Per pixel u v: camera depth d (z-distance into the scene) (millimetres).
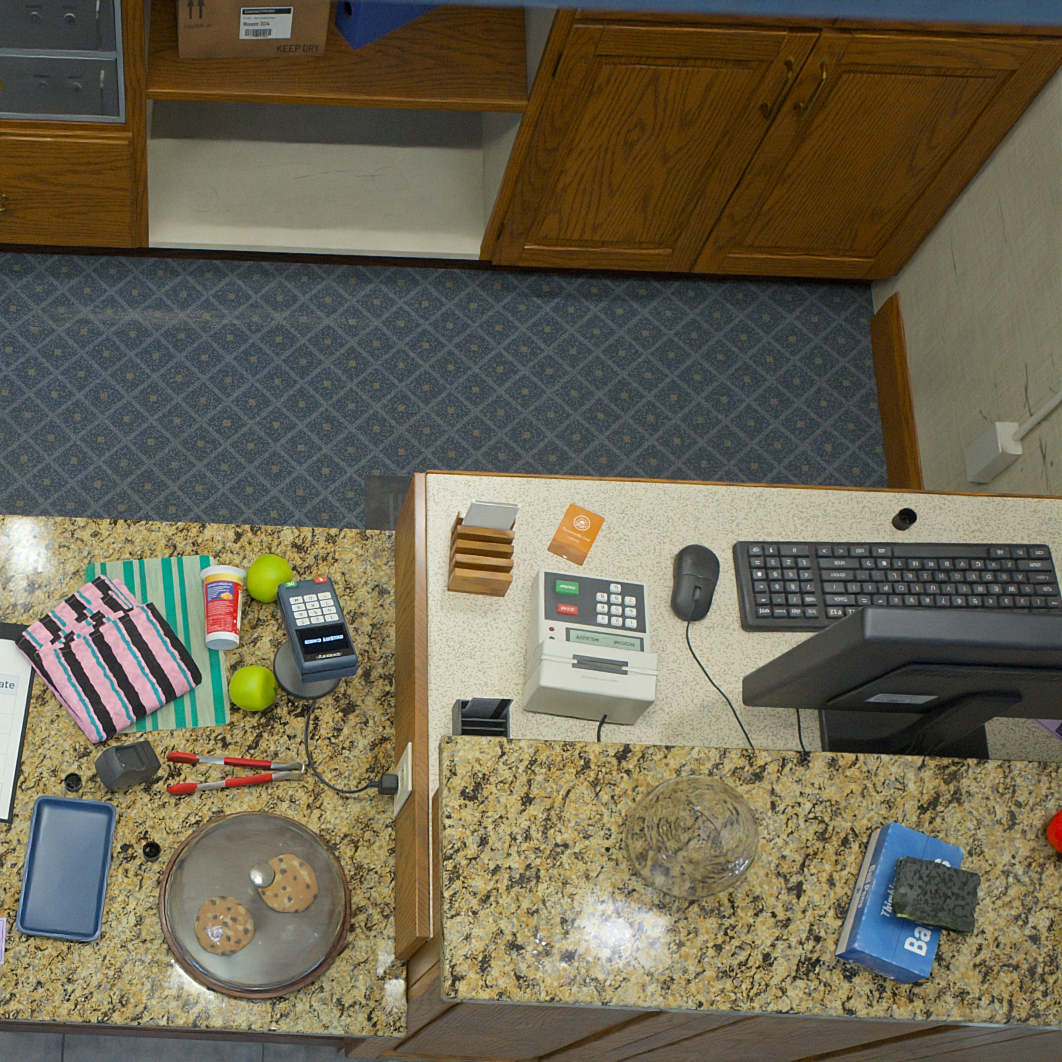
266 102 2458
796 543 1719
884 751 1638
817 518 1744
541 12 2408
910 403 2734
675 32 2249
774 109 2393
